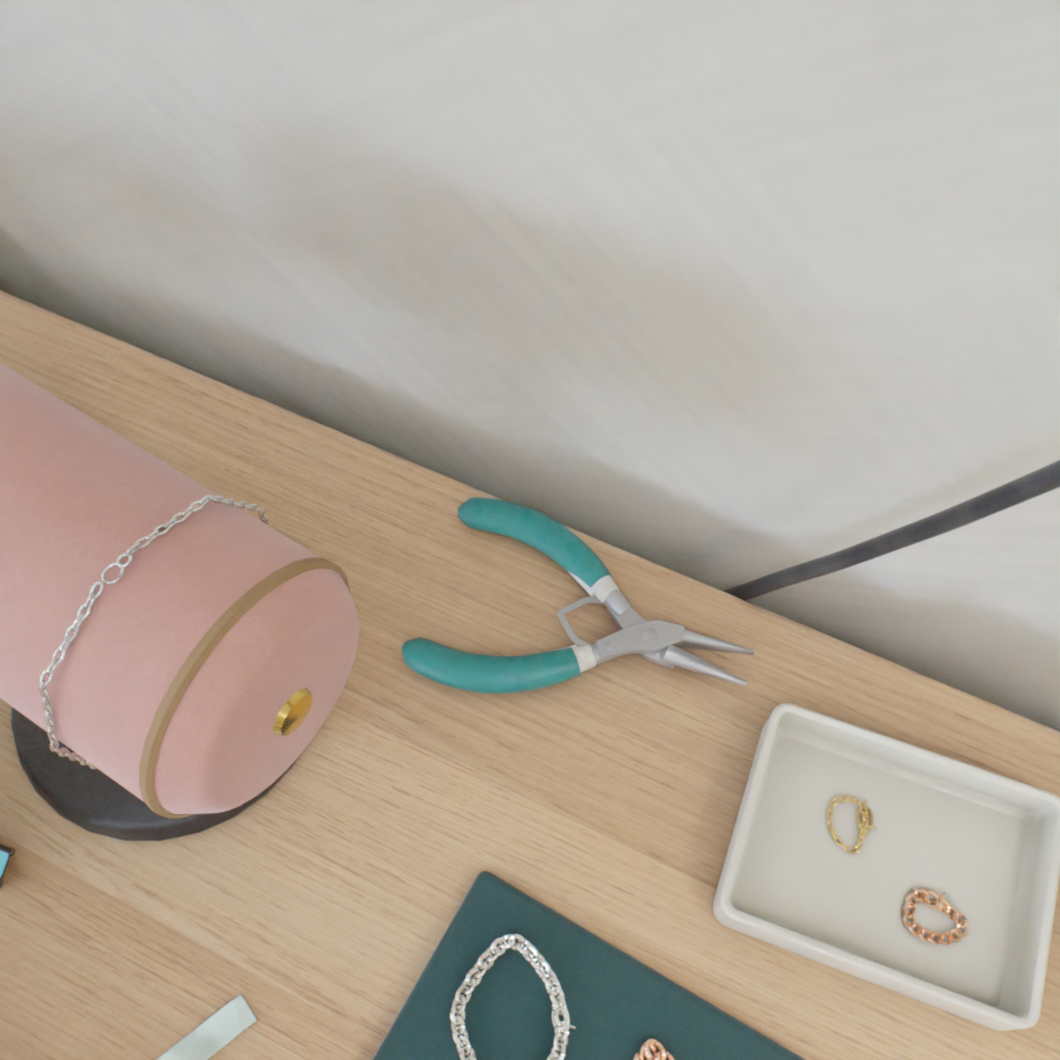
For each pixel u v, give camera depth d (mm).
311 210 370
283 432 438
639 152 281
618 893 351
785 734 372
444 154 316
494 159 308
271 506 421
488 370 407
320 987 338
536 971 331
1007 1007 330
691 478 406
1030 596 371
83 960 342
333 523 418
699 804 365
